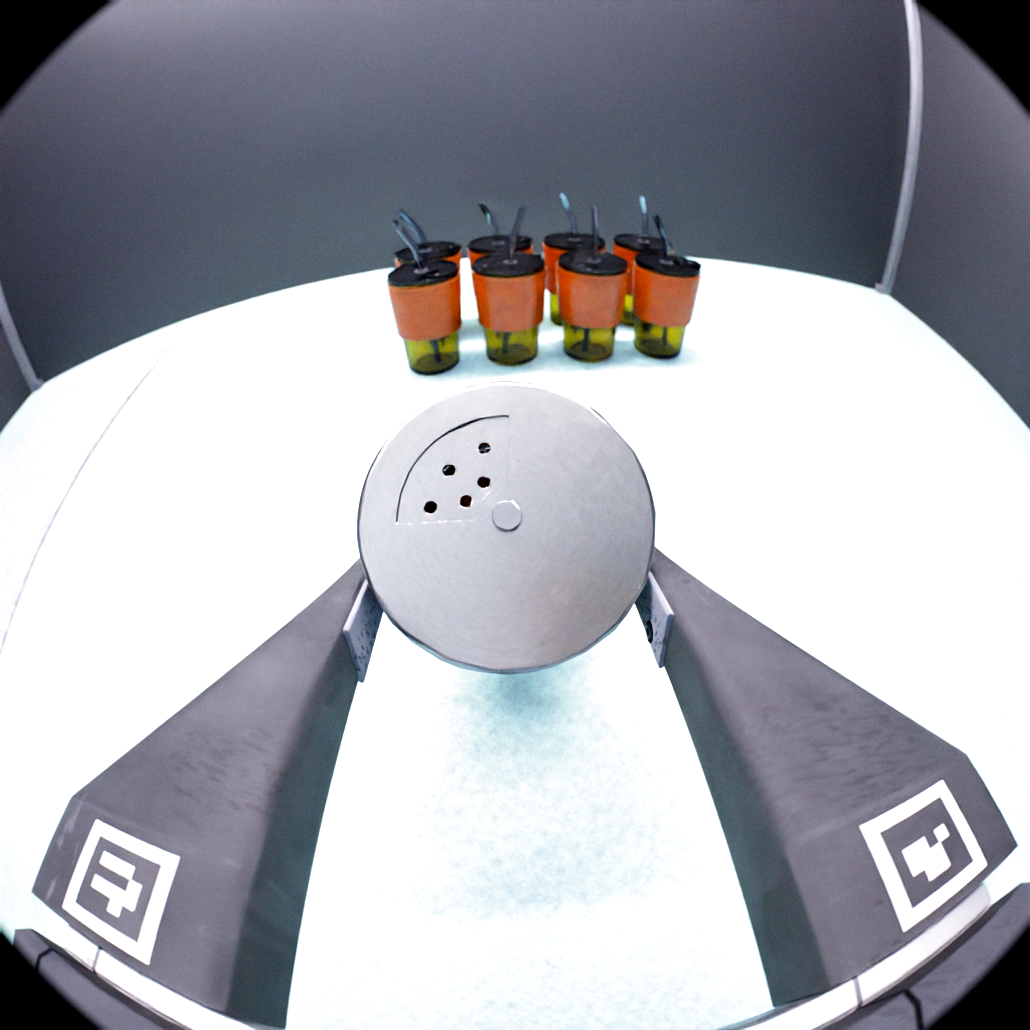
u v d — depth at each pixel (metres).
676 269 0.364
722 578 0.267
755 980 0.111
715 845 0.166
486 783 0.196
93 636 0.238
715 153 0.532
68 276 0.475
